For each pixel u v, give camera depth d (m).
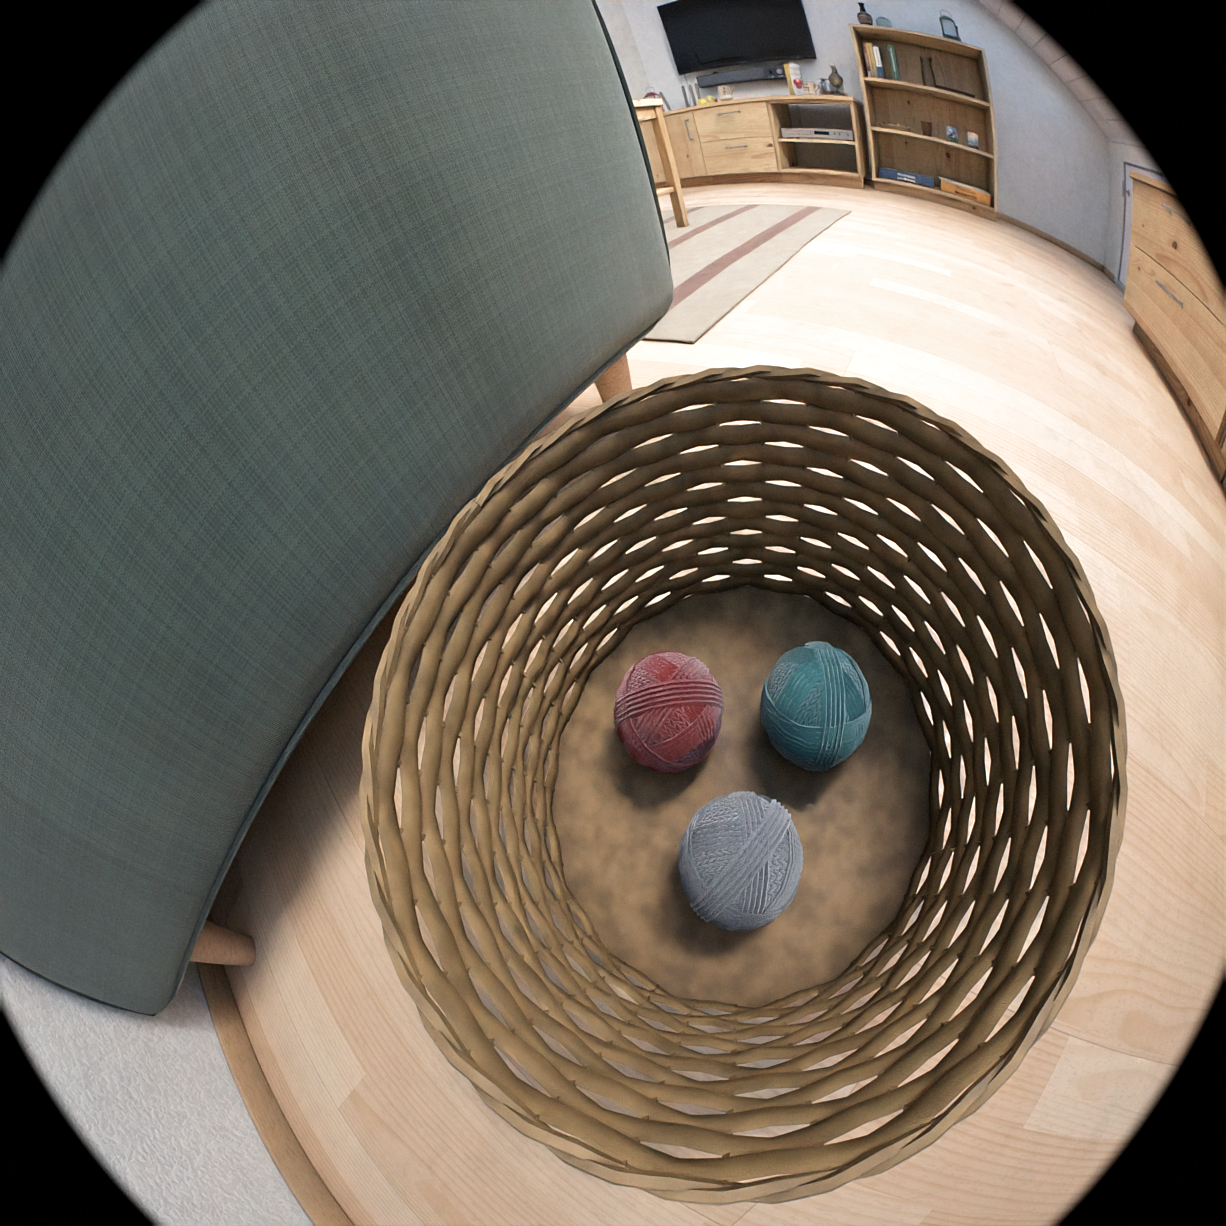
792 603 0.289
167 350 0.092
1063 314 0.392
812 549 0.252
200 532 0.141
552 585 0.254
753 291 0.616
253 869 0.321
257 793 0.213
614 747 0.278
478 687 0.216
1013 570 0.125
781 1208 0.096
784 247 0.734
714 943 0.199
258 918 0.288
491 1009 0.214
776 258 0.691
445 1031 0.086
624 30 1.161
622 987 0.173
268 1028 0.221
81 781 0.091
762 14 0.718
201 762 0.168
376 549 0.235
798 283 0.603
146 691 0.131
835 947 0.175
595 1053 0.112
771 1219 0.093
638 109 0.696
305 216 0.115
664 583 0.304
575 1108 0.080
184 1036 0.143
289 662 0.208
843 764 0.225
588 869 0.242
